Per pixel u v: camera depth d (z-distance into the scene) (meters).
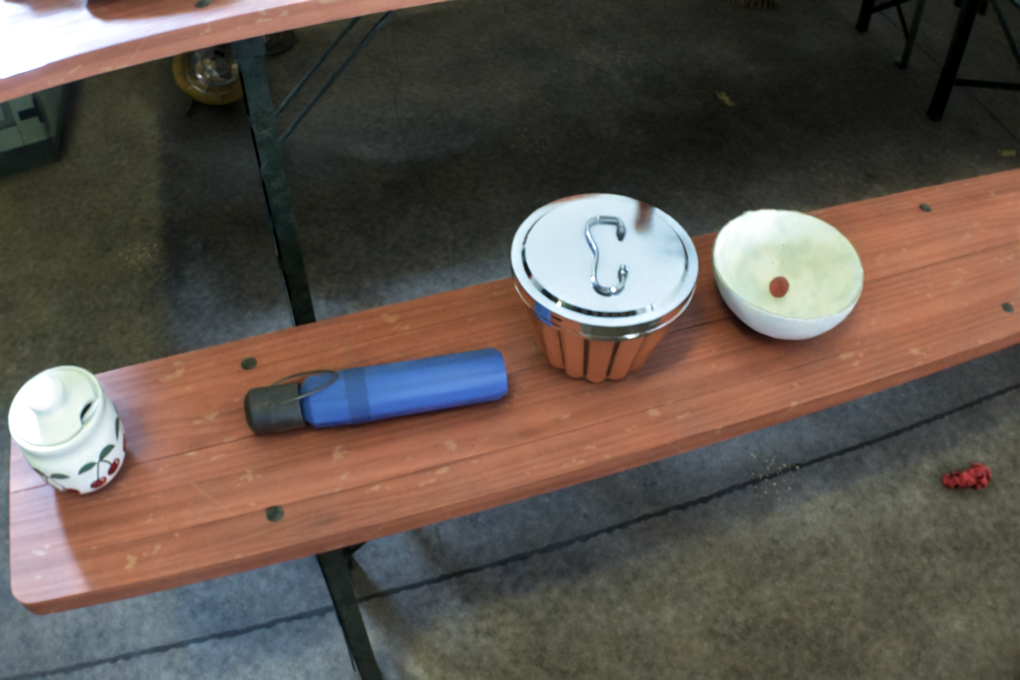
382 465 0.804
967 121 2.028
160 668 1.125
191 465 0.796
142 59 0.774
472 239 1.692
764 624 1.196
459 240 1.689
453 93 2.011
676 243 0.823
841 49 2.213
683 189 1.804
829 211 1.049
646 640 1.182
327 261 1.647
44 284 1.597
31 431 0.701
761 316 0.843
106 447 0.738
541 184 1.802
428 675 1.142
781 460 1.379
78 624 1.156
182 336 1.519
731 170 1.851
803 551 1.272
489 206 1.755
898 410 1.445
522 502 1.323
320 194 1.772
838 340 0.913
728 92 2.046
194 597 1.200
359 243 1.679
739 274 0.944
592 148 1.885
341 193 1.774
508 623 1.196
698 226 1.731
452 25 2.217
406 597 1.217
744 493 1.338
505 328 0.915
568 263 0.802
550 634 1.186
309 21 0.812
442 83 2.038
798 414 0.876
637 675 1.148
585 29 2.216
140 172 1.819
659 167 1.849
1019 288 0.974
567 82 2.050
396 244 1.679
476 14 2.256
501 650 1.169
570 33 2.201
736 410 0.852
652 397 0.861
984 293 0.966
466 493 0.787
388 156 1.854
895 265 0.991
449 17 2.244
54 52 0.747
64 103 1.970
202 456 0.803
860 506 1.323
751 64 2.135
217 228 1.703
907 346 0.910
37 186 1.792
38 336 1.510
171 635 1.159
